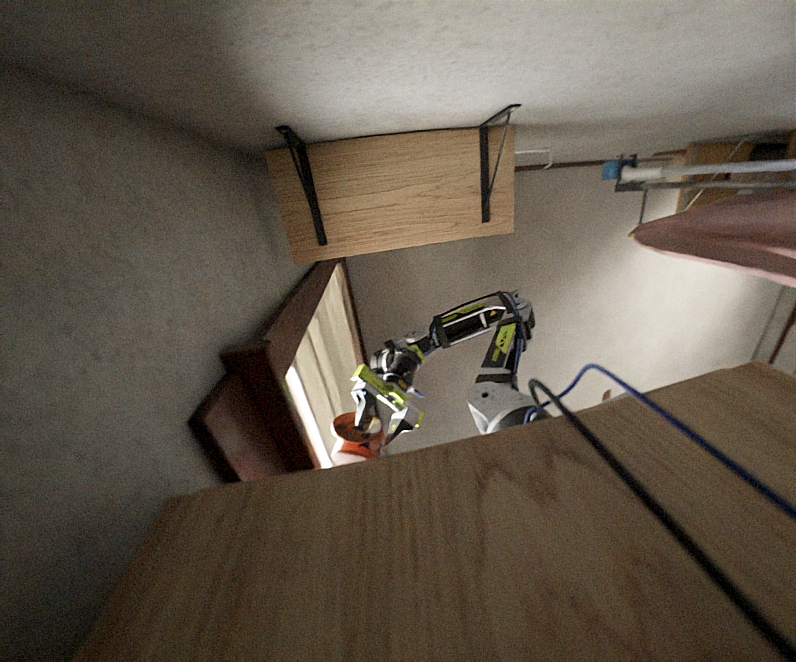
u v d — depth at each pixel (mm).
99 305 179
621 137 794
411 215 568
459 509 149
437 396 2569
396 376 569
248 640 102
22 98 134
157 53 161
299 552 136
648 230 743
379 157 515
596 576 110
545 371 2666
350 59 222
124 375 191
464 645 96
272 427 371
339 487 170
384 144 507
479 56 243
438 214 576
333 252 573
